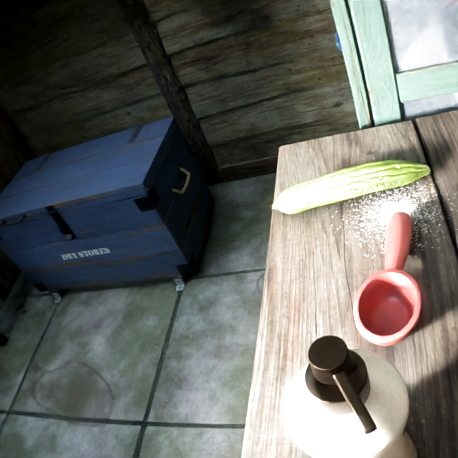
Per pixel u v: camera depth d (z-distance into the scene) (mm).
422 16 552
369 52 594
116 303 1855
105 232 1655
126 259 1748
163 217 1573
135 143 1719
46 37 1854
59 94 2053
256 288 1641
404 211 477
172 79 1904
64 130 2212
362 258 450
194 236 1796
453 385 318
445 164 508
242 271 1736
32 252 1821
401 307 386
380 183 492
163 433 1316
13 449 1445
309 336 404
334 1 556
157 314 1721
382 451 200
